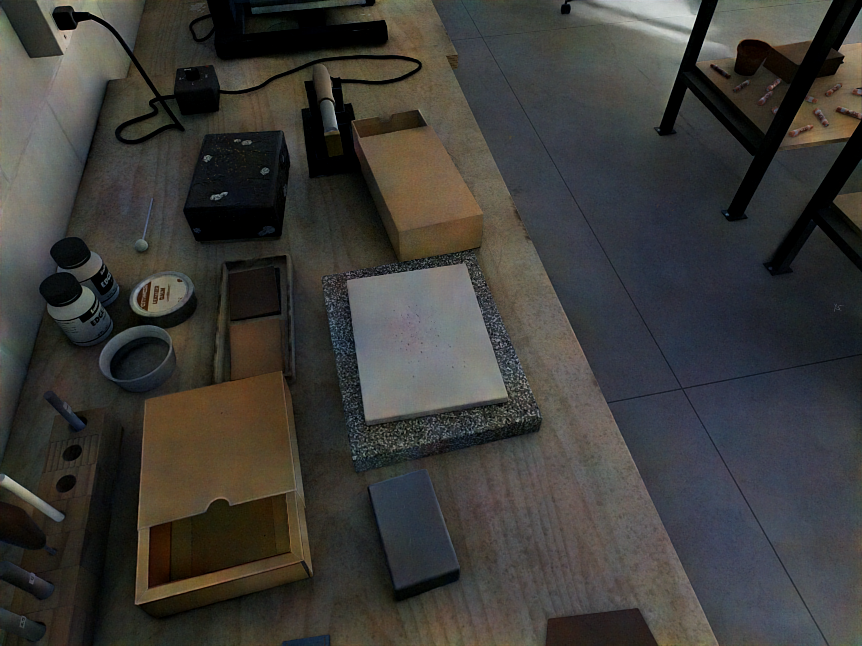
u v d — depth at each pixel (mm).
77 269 687
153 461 547
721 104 2163
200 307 735
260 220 778
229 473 538
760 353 1788
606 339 1827
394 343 643
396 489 544
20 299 692
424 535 516
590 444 610
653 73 2866
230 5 1235
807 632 1301
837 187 1723
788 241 1921
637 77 2843
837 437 1605
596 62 2940
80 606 484
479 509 567
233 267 765
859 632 1300
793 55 2204
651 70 2885
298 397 649
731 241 2104
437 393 602
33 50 805
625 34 3130
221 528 555
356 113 1015
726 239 2111
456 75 2870
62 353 691
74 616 473
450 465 596
